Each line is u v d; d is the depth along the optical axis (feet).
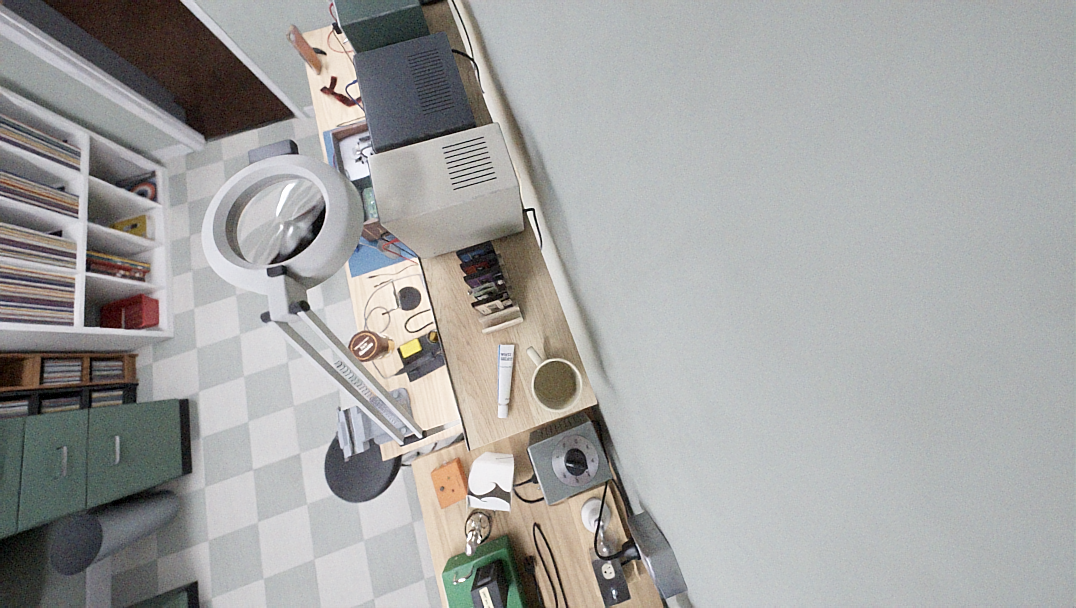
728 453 0.689
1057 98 0.179
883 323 0.304
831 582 0.500
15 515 3.454
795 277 0.382
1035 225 0.200
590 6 0.636
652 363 0.970
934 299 0.261
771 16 0.311
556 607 2.343
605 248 1.046
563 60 0.866
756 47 0.336
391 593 4.847
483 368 1.638
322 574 4.926
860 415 0.358
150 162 6.573
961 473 0.282
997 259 0.220
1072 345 0.201
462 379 1.626
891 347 0.304
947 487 0.297
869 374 0.333
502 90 2.008
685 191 0.534
